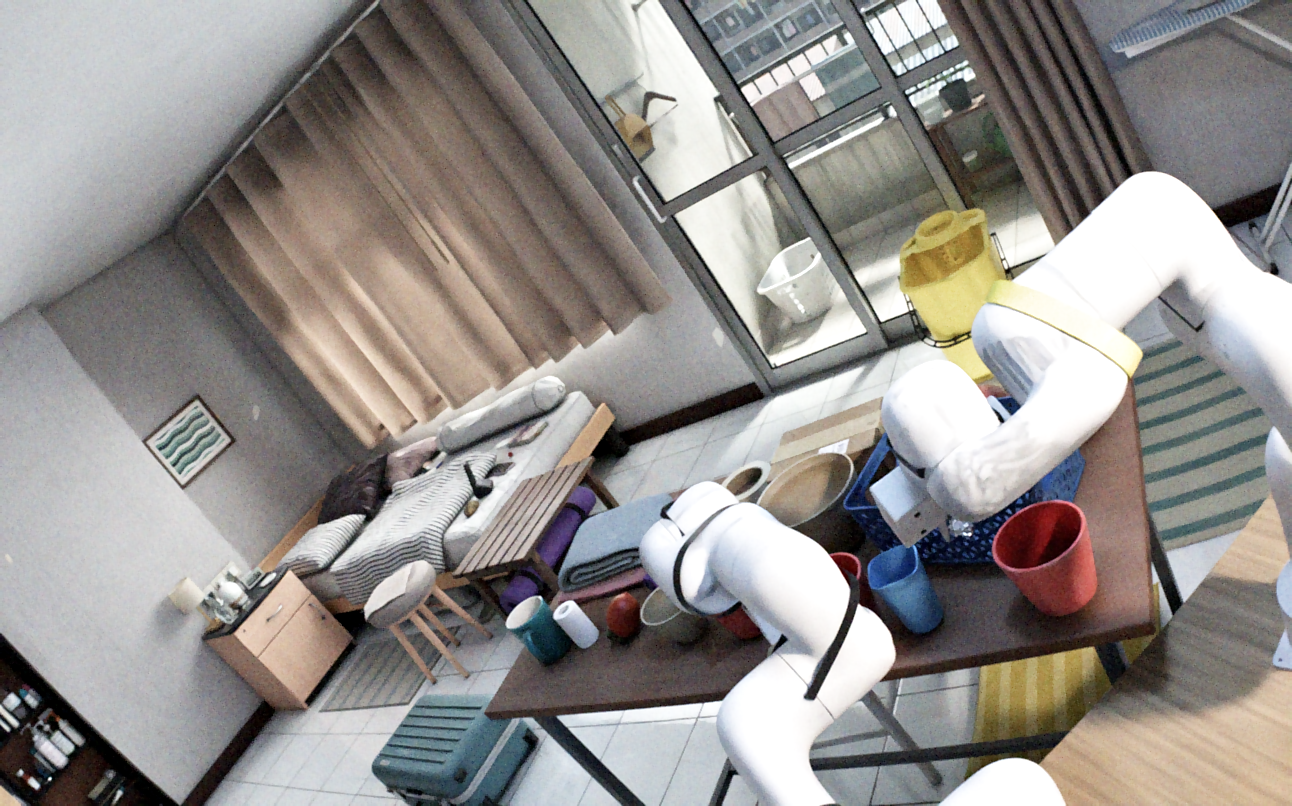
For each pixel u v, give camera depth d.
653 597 1.319
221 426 4.599
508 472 3.642
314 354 4.600
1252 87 2.354
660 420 4.066
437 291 3.887
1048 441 0.566
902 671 0.985
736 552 0.738
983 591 1.005
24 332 3.572
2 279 2.950
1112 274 0.563
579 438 3.910
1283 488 0.651
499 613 3.181
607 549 1.541
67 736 3.366
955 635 0.973
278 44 3.025
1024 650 0.895
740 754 0.664
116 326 4.262
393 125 3.445
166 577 3.818
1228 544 1.658
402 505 4.030
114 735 3.366
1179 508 1.827
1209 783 0.708
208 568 4.006
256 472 4.708
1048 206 2.667
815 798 0.618
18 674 3.314
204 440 4.500
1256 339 0.504
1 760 3.139
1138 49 2.187
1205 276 0.567
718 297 3.607
